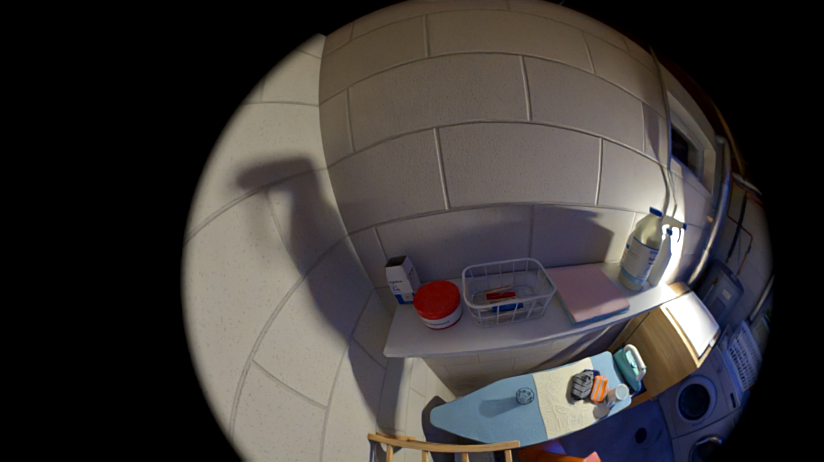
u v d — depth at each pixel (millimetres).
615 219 399
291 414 100
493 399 659
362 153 255
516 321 358
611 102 169
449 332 356
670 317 473
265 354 100
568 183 340
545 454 754
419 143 269
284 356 140
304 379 168
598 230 424
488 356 840
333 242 318
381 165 285
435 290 378
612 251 475
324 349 248
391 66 119
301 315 205
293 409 110
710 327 287
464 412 618
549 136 268
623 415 884
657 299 330
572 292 390
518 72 161
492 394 679
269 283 135
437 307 336
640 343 671
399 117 220
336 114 165
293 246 193
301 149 148
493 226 410
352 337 355
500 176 332
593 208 380
